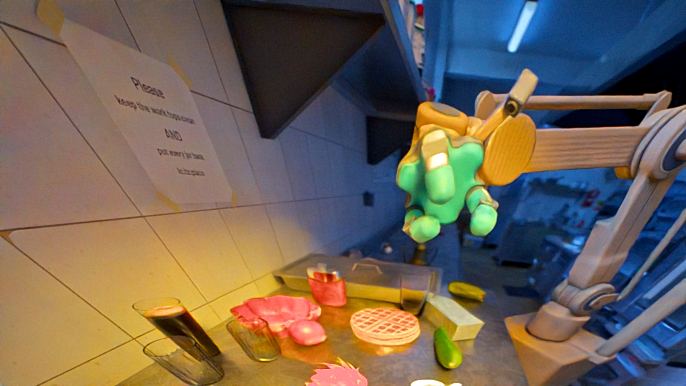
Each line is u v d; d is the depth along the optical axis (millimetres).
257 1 433
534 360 773
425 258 1303
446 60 3579
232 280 603
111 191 353
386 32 538
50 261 311
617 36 2880
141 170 381
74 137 308
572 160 396
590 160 403
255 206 624
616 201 5385
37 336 314
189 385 406
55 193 303
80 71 302
